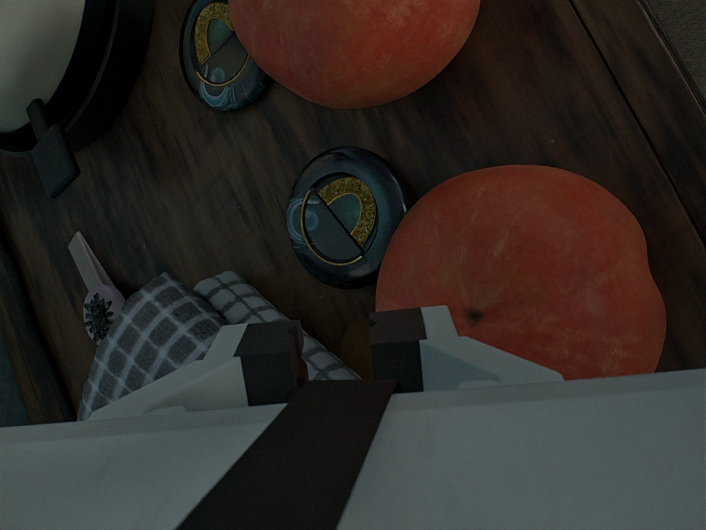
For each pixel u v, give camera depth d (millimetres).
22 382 409
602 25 206
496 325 156
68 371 380
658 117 199
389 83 198
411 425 61
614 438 55
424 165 243
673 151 197
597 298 151
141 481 57
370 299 261
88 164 355
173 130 317
